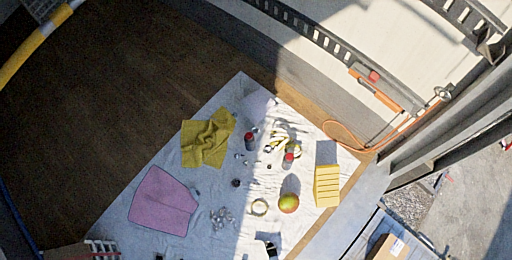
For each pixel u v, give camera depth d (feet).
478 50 1.765
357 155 4.781
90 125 5.089
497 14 1.511
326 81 4.288
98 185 4.690
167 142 4.934
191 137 4.932
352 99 4.149
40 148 4.956
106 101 5.252
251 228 4.423
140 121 5.082
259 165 4.759
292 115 5.040
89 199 4.604
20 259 3.615
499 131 2.310
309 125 4.972
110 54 5.647
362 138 4.797
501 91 2.025
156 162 4.810
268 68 5.291
